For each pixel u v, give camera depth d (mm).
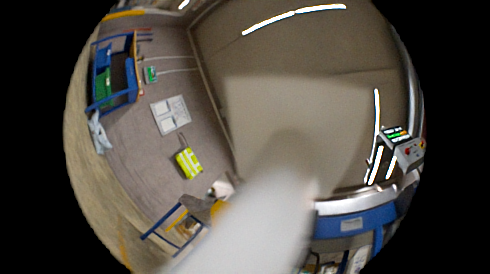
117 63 822
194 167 2026
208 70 2738
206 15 1875
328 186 248
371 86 1115
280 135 232
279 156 164
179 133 1966
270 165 152
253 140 307
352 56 1121
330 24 1024
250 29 1746
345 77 1315
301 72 1812
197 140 2295
